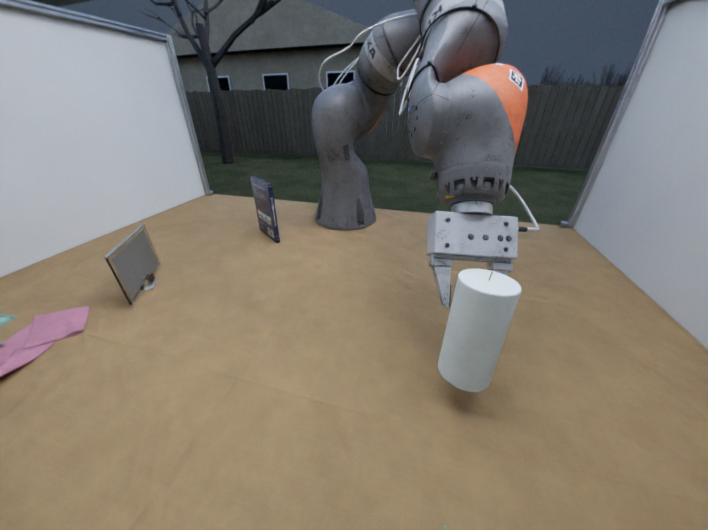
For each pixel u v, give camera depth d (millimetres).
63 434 350
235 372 436
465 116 345
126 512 282
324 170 892
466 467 319
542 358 457
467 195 367
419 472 315
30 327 520
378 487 303
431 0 443
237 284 653
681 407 377
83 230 848
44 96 714
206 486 303
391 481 307
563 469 315
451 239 368
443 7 417
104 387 411
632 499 288
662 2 637
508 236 369
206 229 946
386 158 6809
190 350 476
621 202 728
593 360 452
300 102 6700
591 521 273
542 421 365
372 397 398
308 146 7194
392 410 381
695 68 555
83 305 584
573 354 464
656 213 612
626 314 552
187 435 351
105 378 425
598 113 5275
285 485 304
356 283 655
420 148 394
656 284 588
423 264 732
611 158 790
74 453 330
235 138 7641
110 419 368
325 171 890
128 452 333
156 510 284
